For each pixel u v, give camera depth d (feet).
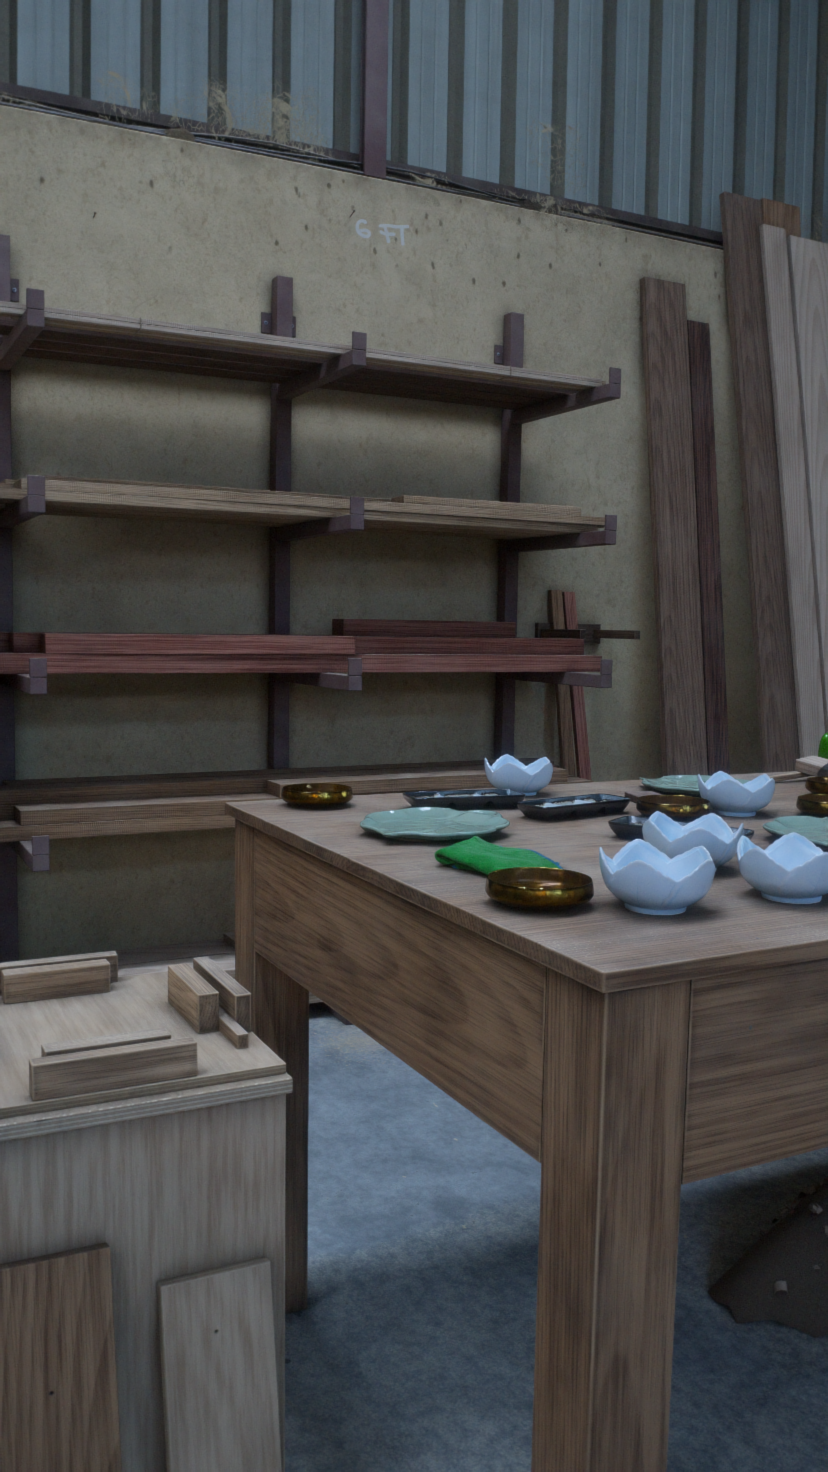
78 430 10.931
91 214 10.798
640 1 13.641
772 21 14.539
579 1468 3.377
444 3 12.531
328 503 10.447
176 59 11.333
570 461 13.393
